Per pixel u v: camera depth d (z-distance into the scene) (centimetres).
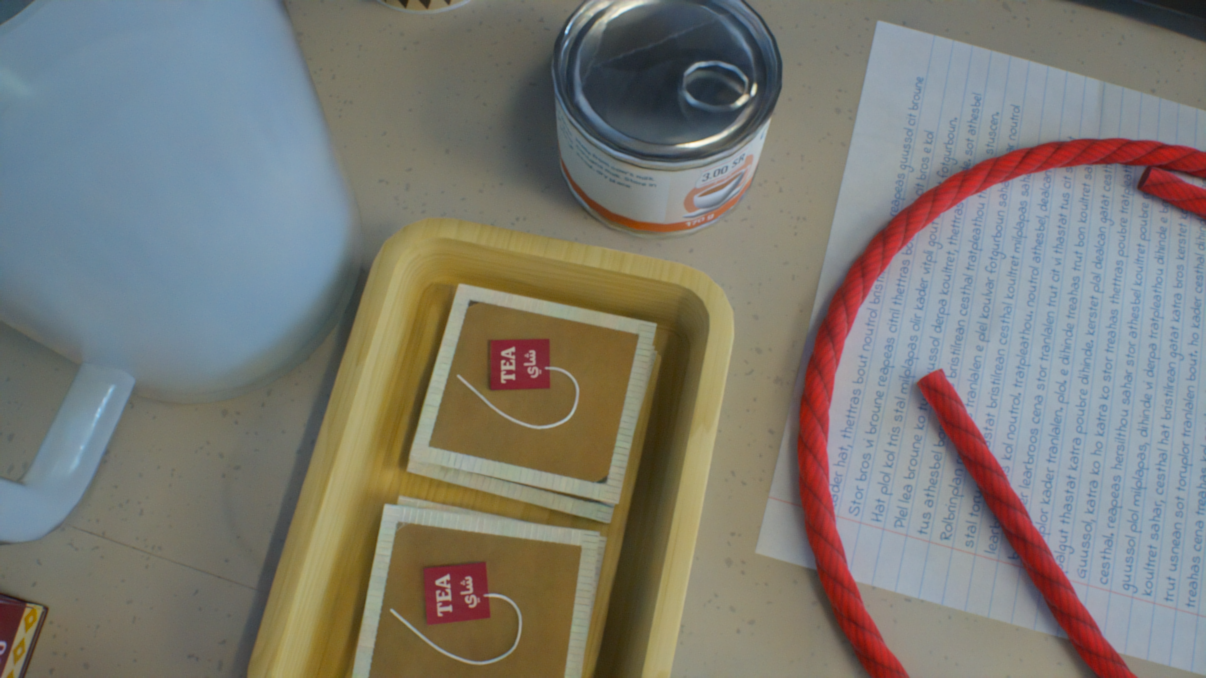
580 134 31.8
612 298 32.0
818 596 30.7
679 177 30.8
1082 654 29.4
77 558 30.9
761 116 30.5
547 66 37.2
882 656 29.1
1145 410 32.7
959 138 36.2
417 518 29.4
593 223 35.0
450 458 30.0
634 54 31.7
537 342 31.0
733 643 30.2
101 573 30.8
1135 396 32.9
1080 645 29.4
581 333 31.2
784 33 37.8
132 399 32.7
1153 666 29.9
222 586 30.7
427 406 30.6
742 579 30.8
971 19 38.1
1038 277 34.3
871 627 29.5
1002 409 32.7
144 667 29.8
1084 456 32.2
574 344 31.1
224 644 30.1
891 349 33.4
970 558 31.0
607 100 31.1
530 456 29.9
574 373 30.7
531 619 28.2
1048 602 30.1
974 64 37.3
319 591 28.7
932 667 29.9
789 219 35.1
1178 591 30.6
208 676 29.8
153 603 30.5
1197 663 29.9
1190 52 37.7
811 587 30.8
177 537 31.2
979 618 30.4
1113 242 34.8
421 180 35.5
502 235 30.9
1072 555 31.0
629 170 30.8
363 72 37.1
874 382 33.0
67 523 31.3
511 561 28.8
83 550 31.0
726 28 32.1
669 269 30.6
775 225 35.0
